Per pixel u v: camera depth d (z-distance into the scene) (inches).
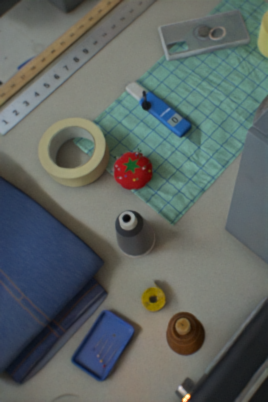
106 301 27.44
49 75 32.93
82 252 26.98
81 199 29.71
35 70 32.96
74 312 26.65
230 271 27.99
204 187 29.87
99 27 34.37
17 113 31.88
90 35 34.12
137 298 27.48
